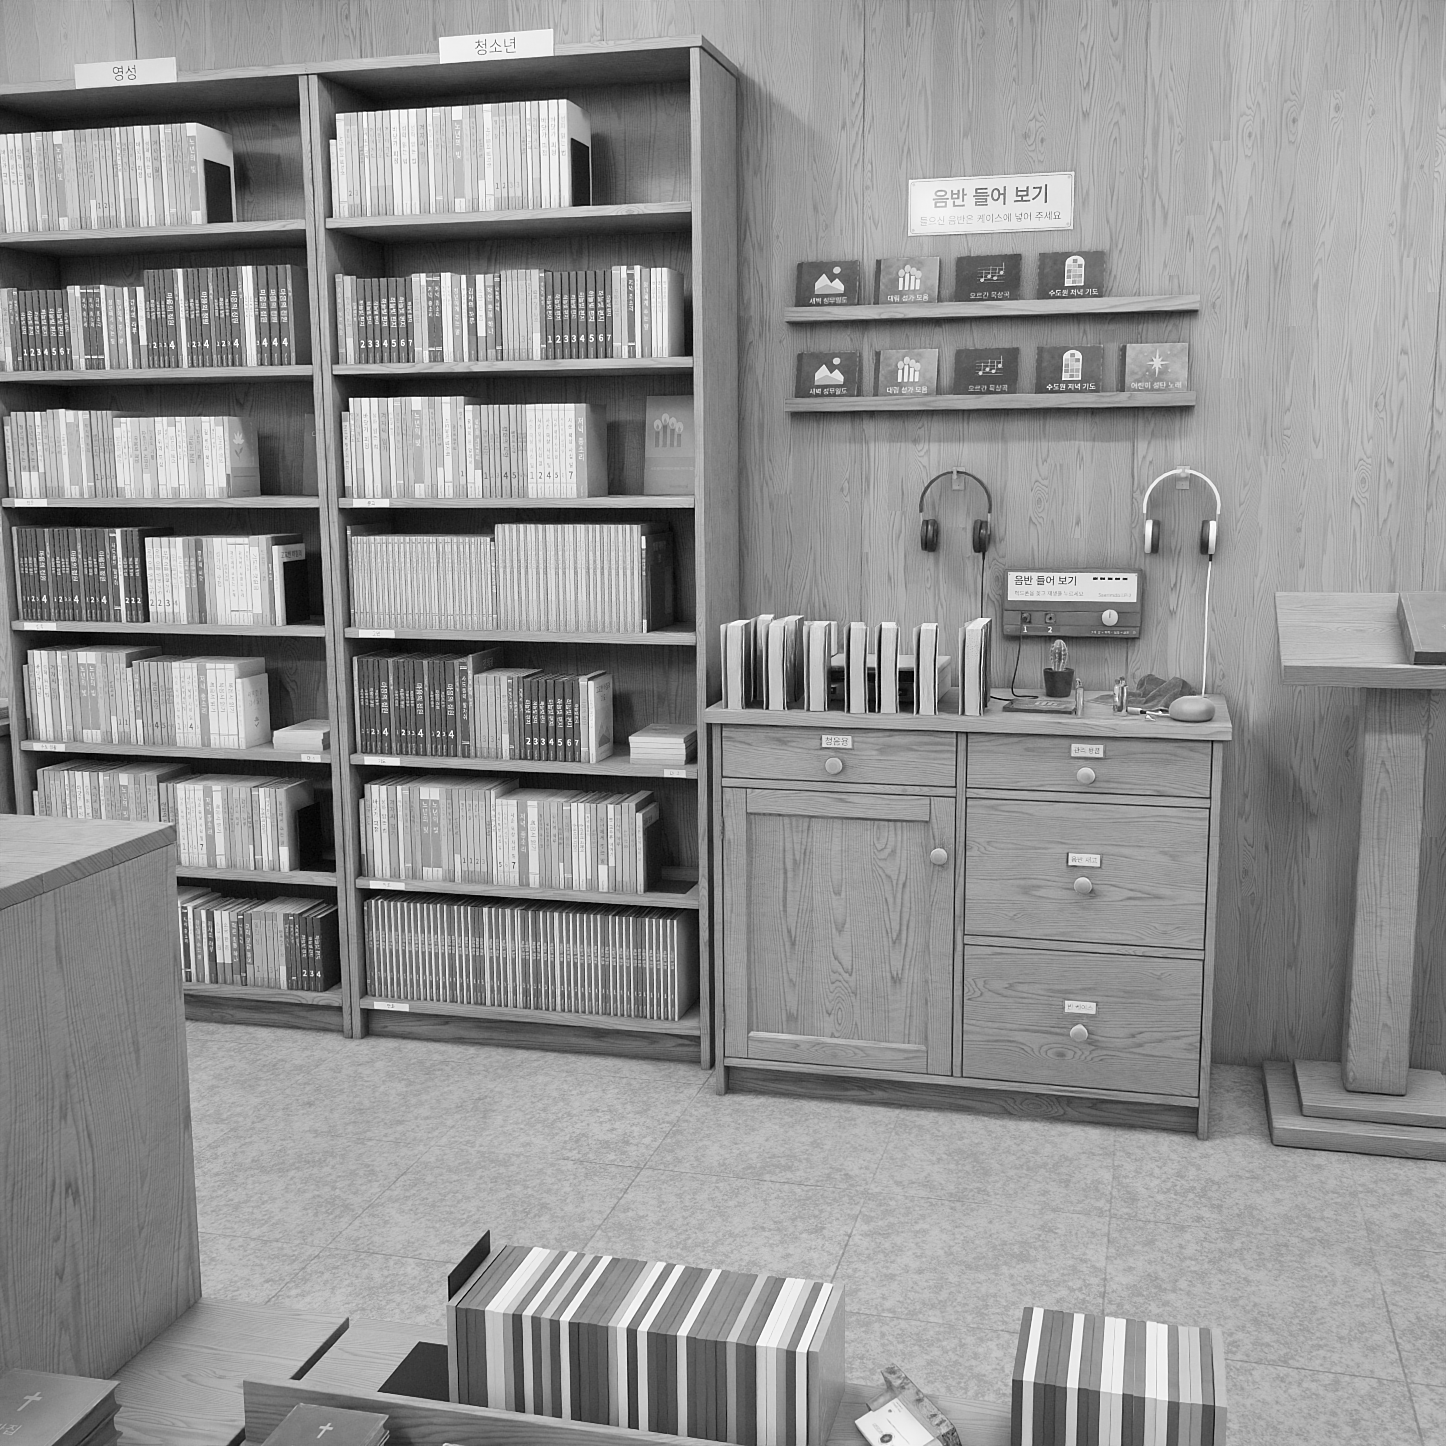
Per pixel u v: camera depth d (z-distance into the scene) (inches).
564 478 144.57
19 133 159.15
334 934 160.50
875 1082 140.75
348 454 149.31
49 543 158.68
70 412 155.84
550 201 141.16
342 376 148.96
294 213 158.27
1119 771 129.96
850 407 146.27
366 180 144.84
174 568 155.70
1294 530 140.74
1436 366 136.00
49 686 161.12
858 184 145.37
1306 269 137.33
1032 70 140.28
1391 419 137.48
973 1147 131.79
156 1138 75.07
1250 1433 93.21
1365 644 128.99
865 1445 66.97
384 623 151.04
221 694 156.46
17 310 155.49
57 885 67.69
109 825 75.29
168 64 146.29
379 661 151.83
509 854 151.48
